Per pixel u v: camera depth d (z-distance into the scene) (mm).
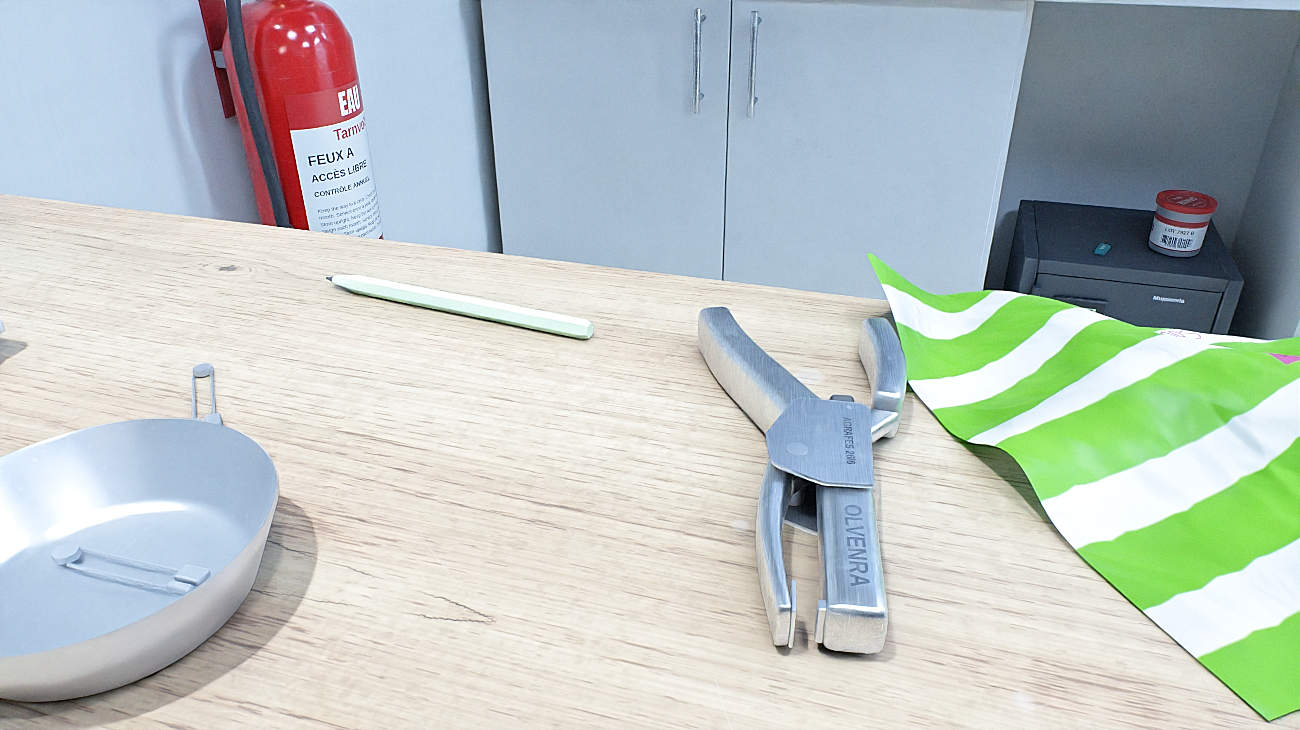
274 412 377
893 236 1658
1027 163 1978
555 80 1710
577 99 1714
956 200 1596
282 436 363
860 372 398
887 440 355
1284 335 1593
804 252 1722
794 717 248
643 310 449
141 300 466
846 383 390
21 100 915
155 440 320
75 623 277
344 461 348
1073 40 1845
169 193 1109
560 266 494
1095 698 252
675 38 1609
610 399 382
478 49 1778
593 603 284
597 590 289
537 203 1840
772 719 247
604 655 267
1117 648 267
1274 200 1732
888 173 1609
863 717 248
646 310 449
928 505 322
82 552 303
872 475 301
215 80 1153
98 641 235
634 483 335
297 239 530
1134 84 1849
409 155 1599
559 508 323
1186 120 1851
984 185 1571
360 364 409
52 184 960
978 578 291
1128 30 1809
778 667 262
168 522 316
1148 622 275
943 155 1568
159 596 286
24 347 426
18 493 304
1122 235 1796
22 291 476
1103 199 1966
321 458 350
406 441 359
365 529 315
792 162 1650
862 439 318
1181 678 257
